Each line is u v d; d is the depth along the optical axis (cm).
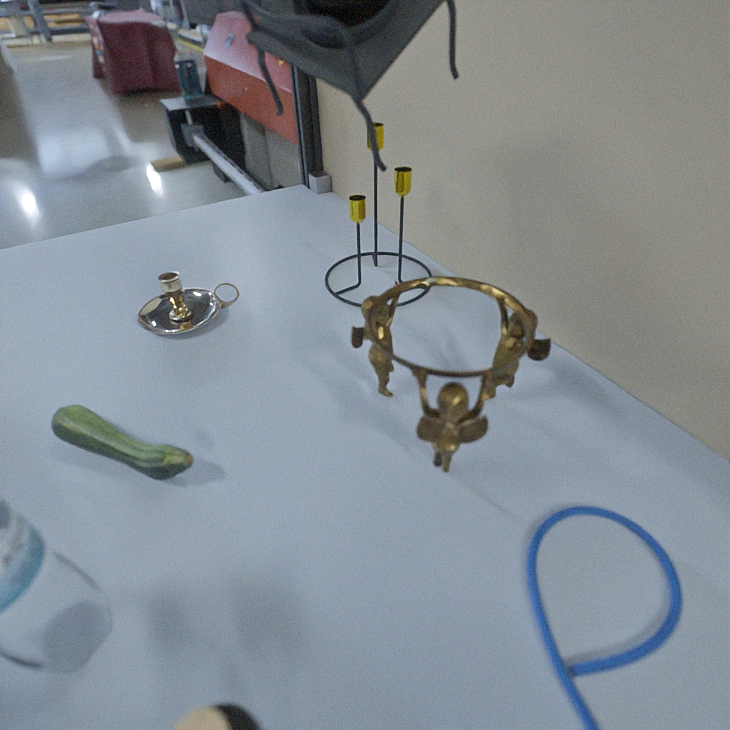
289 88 170.6
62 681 31.8
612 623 33.8
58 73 755.2
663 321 45.4
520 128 52.3
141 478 44.5
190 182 348.0
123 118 508.1
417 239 78.4
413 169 72.5
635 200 43.7
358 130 82.8
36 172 374.1
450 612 34.7
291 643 33.3
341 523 40.4
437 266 74.6
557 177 50.3
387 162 78.2
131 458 43.6
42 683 31.8
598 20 41.1
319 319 64.0
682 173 39.4
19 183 355.0
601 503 41.3
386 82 70.8
